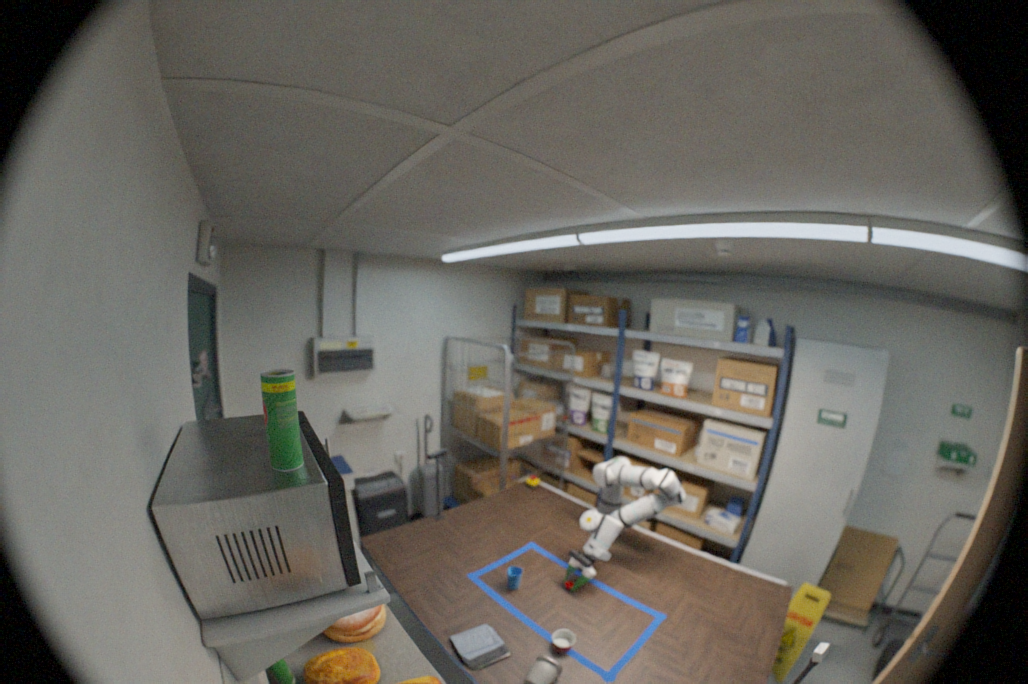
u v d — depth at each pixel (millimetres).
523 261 2708
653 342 2761
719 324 1953
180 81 273
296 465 552
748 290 2108
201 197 822
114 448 254
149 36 147
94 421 210
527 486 2341
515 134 653
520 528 1843
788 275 1773
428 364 2841
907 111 178
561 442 3010
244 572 425
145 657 140
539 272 3447
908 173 309
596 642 1026
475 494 2687
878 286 1299
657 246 1665
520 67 416
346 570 562
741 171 636
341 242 1930
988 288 452
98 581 127
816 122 345
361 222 1456
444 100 518
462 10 290
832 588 1362
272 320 1988
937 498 892
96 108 118
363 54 362
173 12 139
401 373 2689
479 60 401
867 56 149
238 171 702
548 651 997
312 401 2241
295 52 320
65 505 117
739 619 996
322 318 2177
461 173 898
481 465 3005
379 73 417
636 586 1331
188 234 728
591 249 1970
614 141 637
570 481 3130
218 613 381
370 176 893
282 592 472
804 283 1723
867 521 1336
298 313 2102
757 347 1711
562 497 2204
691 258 1849
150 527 312
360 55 363
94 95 103
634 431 2476
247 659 402
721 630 965
